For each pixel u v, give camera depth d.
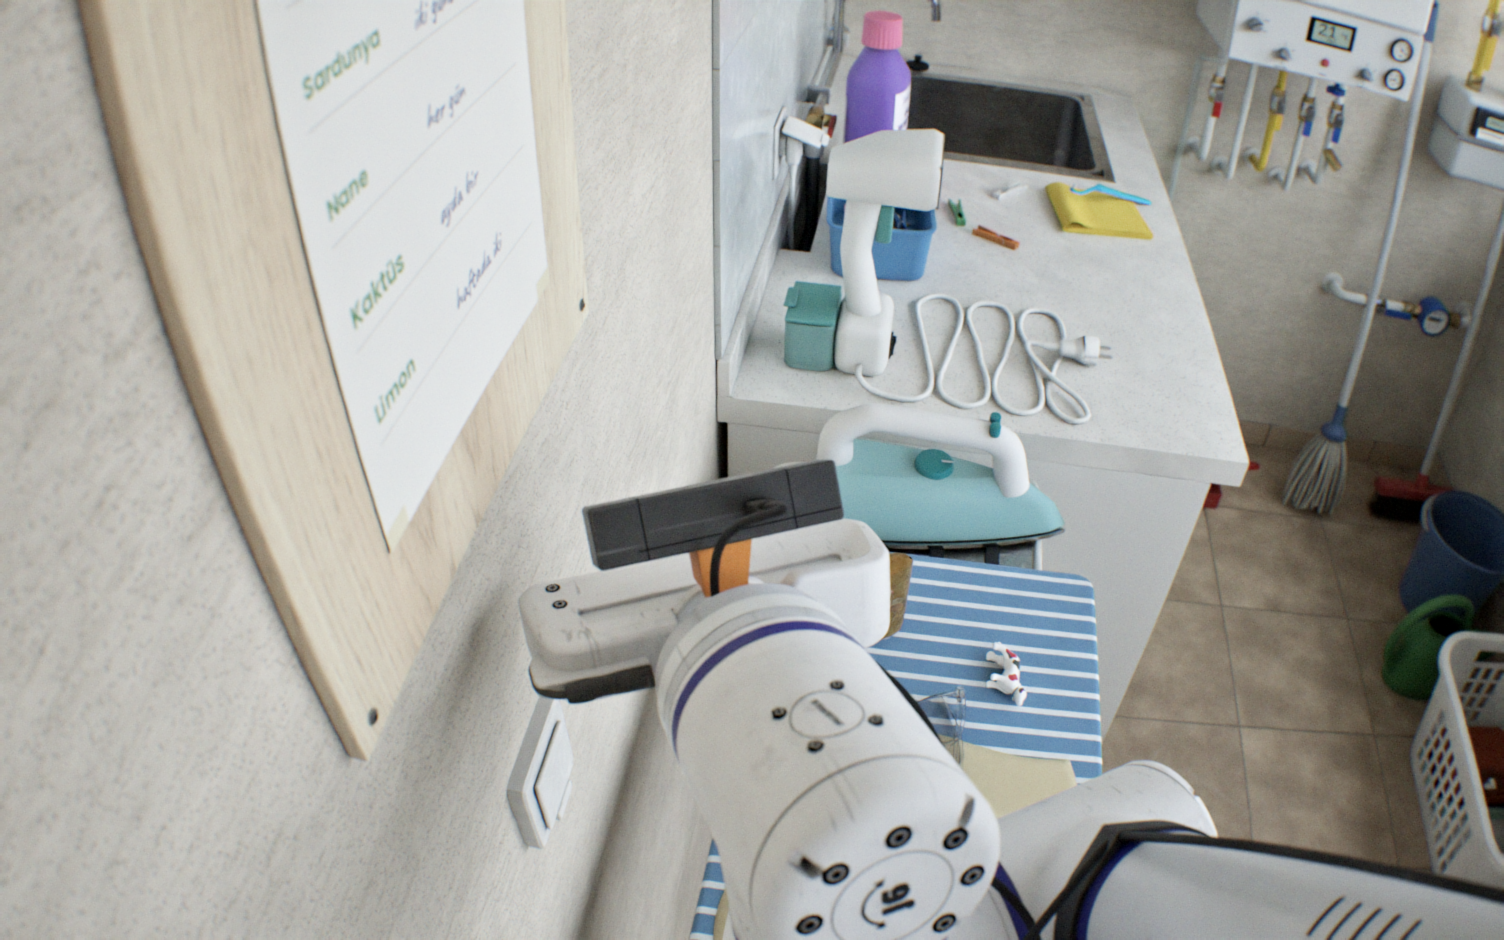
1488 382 2.233
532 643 0.534
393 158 0.368
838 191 1.118
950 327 1.349
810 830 0.350
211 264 0.269
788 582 0.537
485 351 0.493
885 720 0.395
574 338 0.635
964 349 1.313
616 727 0.918
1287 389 2.480
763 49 1.192
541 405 0.623
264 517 0.317
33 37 0.186
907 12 2.038
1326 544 2.332
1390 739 1.900
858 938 0.370
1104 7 1.949
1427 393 2.394
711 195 1.050
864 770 0.364
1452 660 1.784
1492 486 2.177
